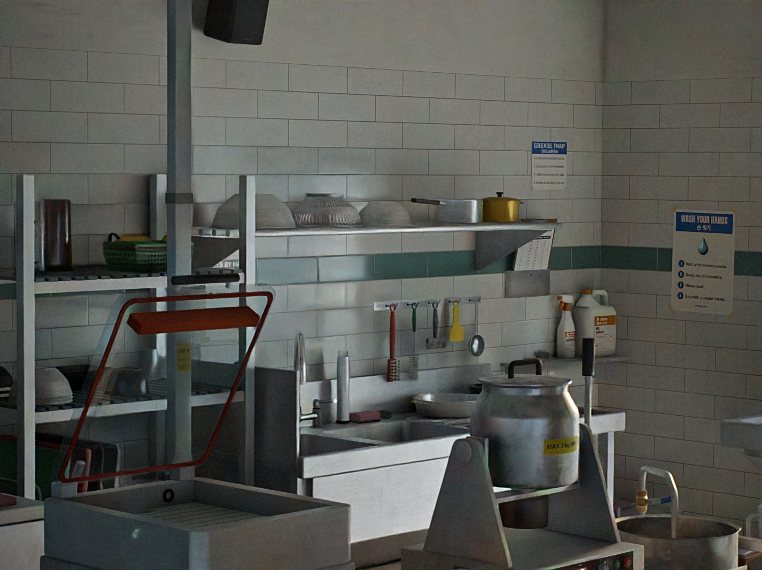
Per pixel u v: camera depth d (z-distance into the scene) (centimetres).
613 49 823.0
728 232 786.1
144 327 359.9
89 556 364.8
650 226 813.2
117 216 641.9
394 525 644.4
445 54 754.5
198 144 665.8
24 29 611.6
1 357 611.4
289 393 614.7
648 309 815.6
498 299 784.8
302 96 700.2
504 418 434.2
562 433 436.0
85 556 365.7
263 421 623.8
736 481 788.4
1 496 540.6
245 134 681.2
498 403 436.5
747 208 779.5
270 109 689.2
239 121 678.8
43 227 620.6
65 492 376.0
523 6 787.1
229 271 612.5
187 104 408.9
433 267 755.6
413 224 701.8
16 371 615.8
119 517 358.0
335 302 717.5
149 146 650.3
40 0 615.5
